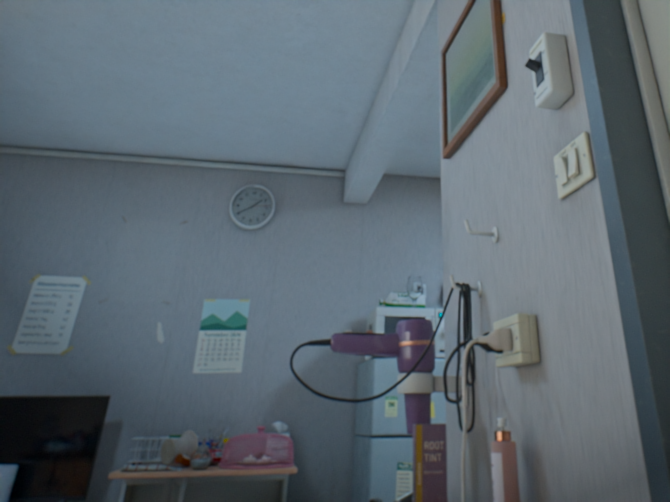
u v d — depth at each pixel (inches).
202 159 158.00
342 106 131.82
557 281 37.90
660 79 36.03
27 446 115.56
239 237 150.88
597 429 31.53
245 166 159.79
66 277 137.32
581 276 35.11
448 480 52.80
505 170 49.00
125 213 147.48
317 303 147.28
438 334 133.98
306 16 102.09
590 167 35.14
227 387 133.97
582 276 35.00
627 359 29.77
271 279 147.61
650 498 26.46
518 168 46.40
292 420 133.66
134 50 110.97
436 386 50.85
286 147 151.53
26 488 112.46
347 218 159.79
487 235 48.86
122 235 144.79
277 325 142.71
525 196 44.43
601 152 34.24
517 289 43.70
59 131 141.79
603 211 33.24
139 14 101.11
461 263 56.98
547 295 38.99
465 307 49.09
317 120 137.92
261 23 103.77
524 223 43.98
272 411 133.65
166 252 145.16
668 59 35.52
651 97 35.54
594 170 35.13
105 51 111.17
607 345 31.62
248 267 147.78
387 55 113.37
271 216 153.94
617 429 29.84
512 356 39.60
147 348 134.18
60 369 128.52
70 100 128.09
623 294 30.39
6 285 134.01
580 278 35.20
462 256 56.95
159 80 120.89
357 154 144.96
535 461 37.70
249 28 105.06
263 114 134.91
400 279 154.91
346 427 135.40
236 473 106.64
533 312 40.66
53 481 113.86
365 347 50.97
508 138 49.26
